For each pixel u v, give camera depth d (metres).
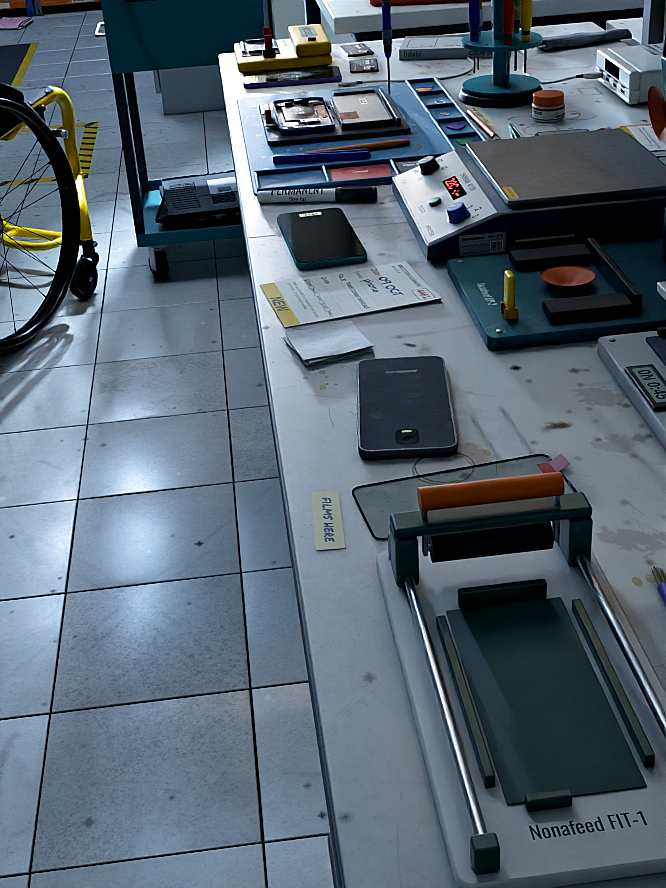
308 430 0.917
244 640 1.934
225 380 2.735
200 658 1.902
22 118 2.845
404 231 1.271
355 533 0.795
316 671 0.679
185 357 2.846
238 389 2.688
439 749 0.609
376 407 0.925
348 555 0.774
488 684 0.647
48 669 1.901
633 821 0.562
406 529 0.702
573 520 0.712
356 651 0.692
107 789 1.673
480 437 0.892
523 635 0.680
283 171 1.457
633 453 0.860
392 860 0.562
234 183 3.439
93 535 2.220
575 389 0.947
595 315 1.028
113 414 2.622
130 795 1.661
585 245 1.174
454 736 0.597
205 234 3.171
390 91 1.761
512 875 0.540
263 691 1.827
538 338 1.012
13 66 5.643
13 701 1.842
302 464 0.874
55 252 3.503
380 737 0.631
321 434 0.910
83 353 2.899
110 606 2.032
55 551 2.183
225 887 1.518
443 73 1.846
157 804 1.644
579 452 0.866
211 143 4.368
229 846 1.575
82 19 6.575
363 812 0.588
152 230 3.264
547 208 1.173
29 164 4.280
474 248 1.183
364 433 0.891
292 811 1.619
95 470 2.422
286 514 0.823
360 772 0.611
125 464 2.435
